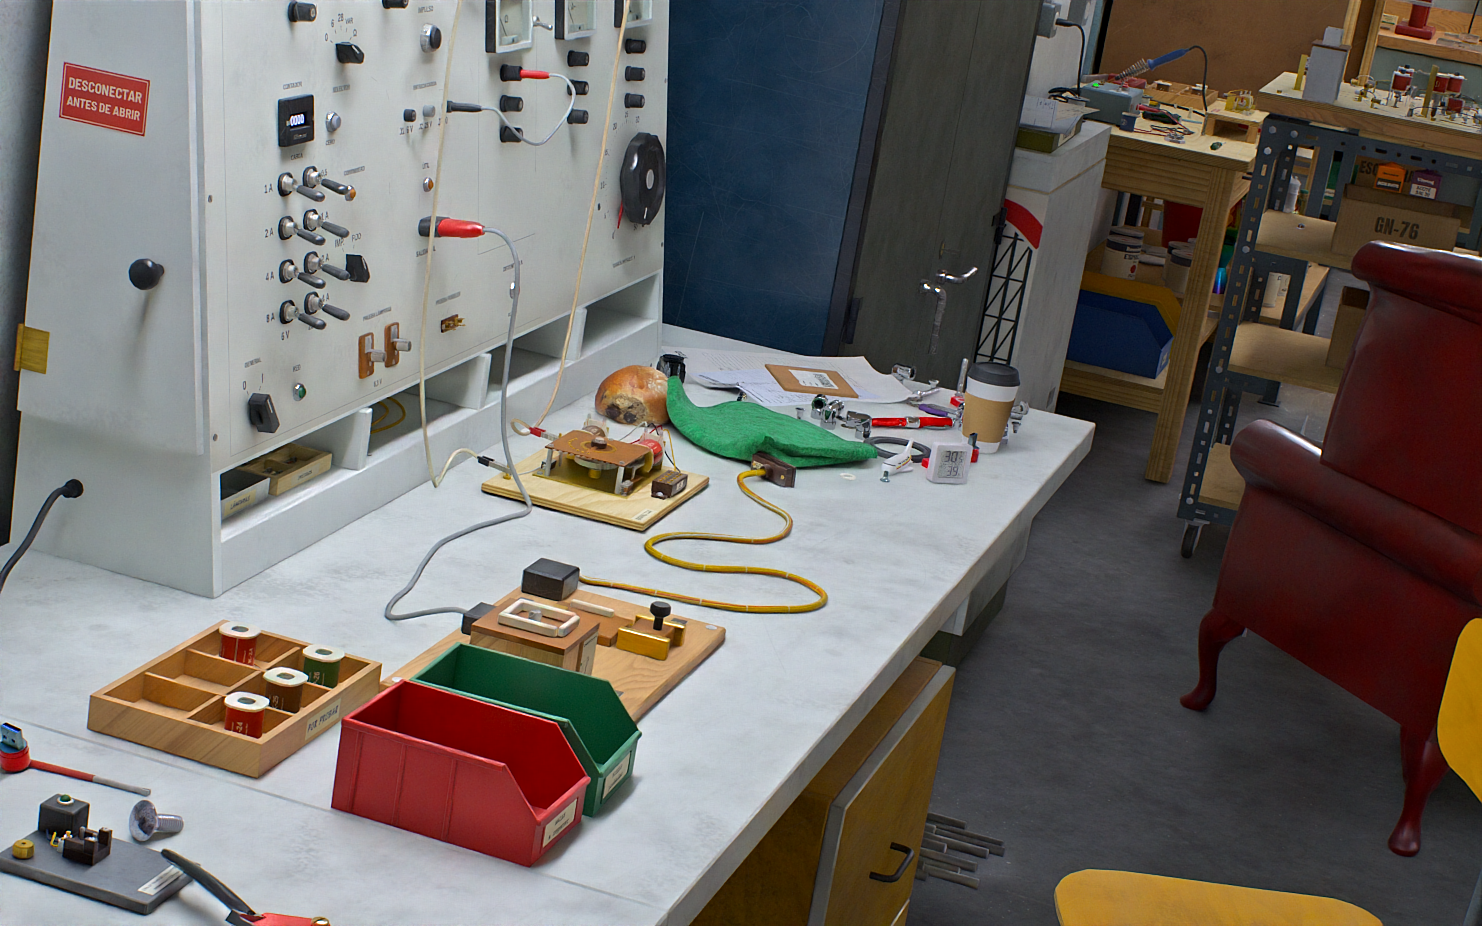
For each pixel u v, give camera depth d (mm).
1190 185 6557
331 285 2546
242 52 2331
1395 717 4633
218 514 2376
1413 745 4582
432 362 2794
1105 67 7691
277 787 2021
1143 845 4471
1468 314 4452
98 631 2267
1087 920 2767
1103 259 7946
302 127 2445
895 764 3032
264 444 2446
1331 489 4729
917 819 3276
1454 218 5846
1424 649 4565
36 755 2009
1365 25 8499
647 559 2683
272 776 2039
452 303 2829
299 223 2469
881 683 2500
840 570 2747
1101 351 6813
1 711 2076
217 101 2297
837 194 3759
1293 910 2856
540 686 2155
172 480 2369
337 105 2520
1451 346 4497
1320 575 4820
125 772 2004
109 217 2313
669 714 2289
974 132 4363
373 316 2644
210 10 2270
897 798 3100
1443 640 4532
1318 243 6035
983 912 4118
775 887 2852
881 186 3821
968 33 4134
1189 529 6106
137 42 2265
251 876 1872
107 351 2344
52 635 2242
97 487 2395
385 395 2691
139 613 2322
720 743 2244
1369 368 4673
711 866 2015
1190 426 7364
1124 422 7289
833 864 2827
